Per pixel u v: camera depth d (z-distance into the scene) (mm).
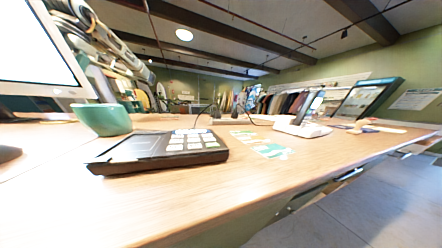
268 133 336
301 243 627
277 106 2261
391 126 689
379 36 2071
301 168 155
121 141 154
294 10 1811
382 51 2452
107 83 706
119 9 2008
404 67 2244
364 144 283
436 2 1546
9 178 107
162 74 5673
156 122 397
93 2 1890
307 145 250
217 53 3576
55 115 413
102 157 110
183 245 161
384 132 469
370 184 1170
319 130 300
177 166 136
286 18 1982
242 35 2431
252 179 126
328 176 162
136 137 177
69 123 315
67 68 252
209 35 2632
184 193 101
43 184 102
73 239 65
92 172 106
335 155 205
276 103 2224
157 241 70
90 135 232
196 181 117
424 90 2091
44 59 234
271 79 5380
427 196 1047
